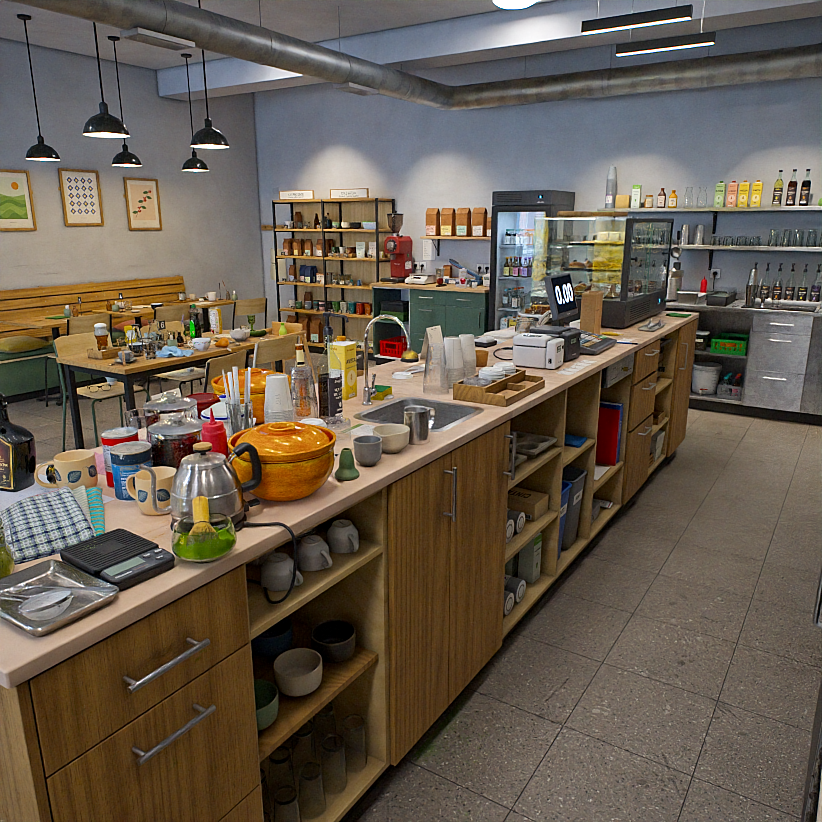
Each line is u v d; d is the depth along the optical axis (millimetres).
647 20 3819
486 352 3006
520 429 2917
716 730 2254
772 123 5832
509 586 2762
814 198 5791
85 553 1247
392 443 1832
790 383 5586
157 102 7600
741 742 2202
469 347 2650
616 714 2328
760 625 2838
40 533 1325
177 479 1360
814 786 1325
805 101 5676
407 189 7838
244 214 8869
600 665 2586
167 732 1234
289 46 4792
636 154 6459
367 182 8101
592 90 5983
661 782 2045
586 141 6674
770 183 5936
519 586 2758
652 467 4307
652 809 1952
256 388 2047
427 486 1898
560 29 5199
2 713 1030
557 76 6125
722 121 6025
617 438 3582
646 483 4371
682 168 6277
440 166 7556
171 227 7979
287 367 7846
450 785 2036
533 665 2585
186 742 1276
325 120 8221
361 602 1871
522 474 2527
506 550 2562
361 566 1841
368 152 8003
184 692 1254
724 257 6256
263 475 1475
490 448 2206
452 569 2100
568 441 3132
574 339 3073
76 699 1068
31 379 6398
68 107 6791
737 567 3312
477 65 7082
